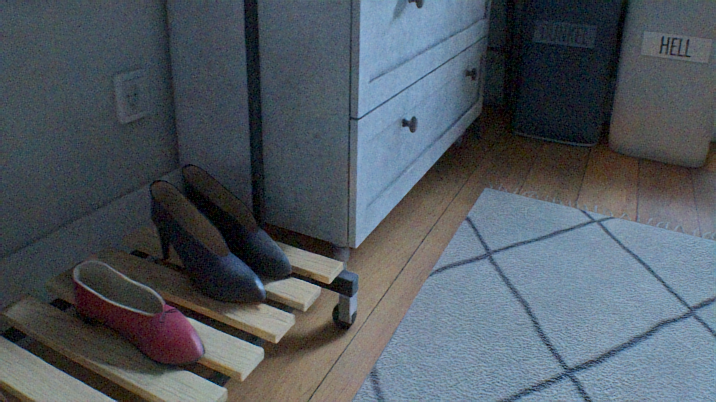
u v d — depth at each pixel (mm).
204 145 1217
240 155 1177
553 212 1500
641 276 1236
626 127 1885
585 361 987
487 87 2408
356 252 1300
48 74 965
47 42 955
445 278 1202
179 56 1184
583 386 933
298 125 1089
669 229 1448
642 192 1648
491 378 943
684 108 1786
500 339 1032
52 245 1006
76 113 1028
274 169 1145
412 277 1215
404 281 1200
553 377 950
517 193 1618
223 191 1014
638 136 1872
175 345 747
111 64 1083
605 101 1960
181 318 782
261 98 1114
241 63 1114
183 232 896
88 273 851
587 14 1845
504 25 2325
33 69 938
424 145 1437
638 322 1090
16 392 706
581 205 1559
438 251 1315
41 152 975
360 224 1106
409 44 1231
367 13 995
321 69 1033
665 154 1848
